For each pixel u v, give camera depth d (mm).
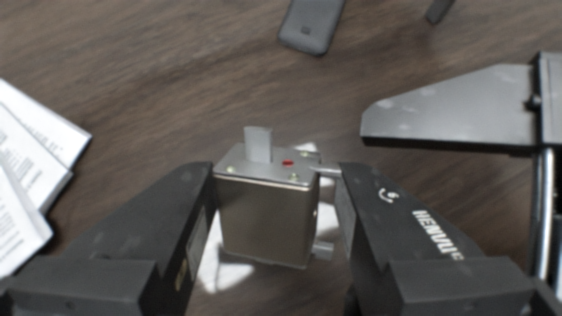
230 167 134
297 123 293
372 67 309
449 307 63
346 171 132
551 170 109
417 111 125
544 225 107
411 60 313
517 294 63
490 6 337
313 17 300
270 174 131
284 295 258
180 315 90
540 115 105
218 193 139
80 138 271
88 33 307
